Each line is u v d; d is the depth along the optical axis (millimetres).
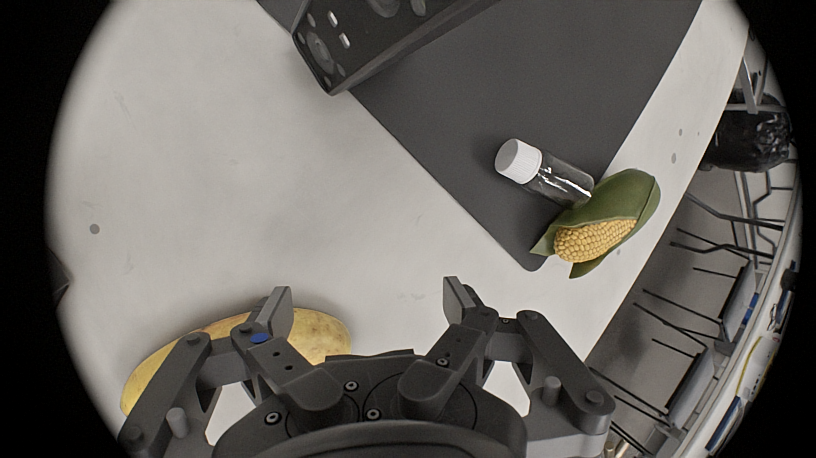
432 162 251
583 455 86
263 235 211
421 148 245
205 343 112
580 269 300
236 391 221
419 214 259
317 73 190
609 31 311
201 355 106
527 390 121
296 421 82
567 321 370
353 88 215
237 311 212
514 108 276
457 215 275
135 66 161
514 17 259
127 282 179
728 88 467
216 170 192
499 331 132
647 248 420
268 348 104
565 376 98
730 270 2556
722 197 2179
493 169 278
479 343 113
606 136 335
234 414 223
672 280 2011
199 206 191
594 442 84
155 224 182
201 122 183
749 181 2183
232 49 183
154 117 171
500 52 259
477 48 250
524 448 78
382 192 242
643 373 2099
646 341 2011
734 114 1581
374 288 254
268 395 106
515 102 275
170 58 169
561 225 283
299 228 221
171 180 182
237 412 223
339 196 228
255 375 103
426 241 266
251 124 196
